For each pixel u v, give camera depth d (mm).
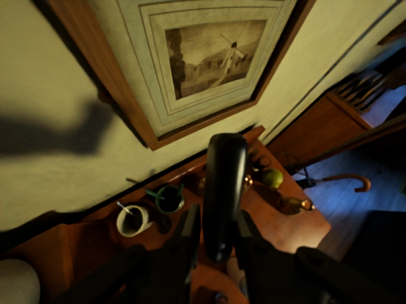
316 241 344
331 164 1461
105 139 164
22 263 147
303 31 184
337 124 698
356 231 1095
